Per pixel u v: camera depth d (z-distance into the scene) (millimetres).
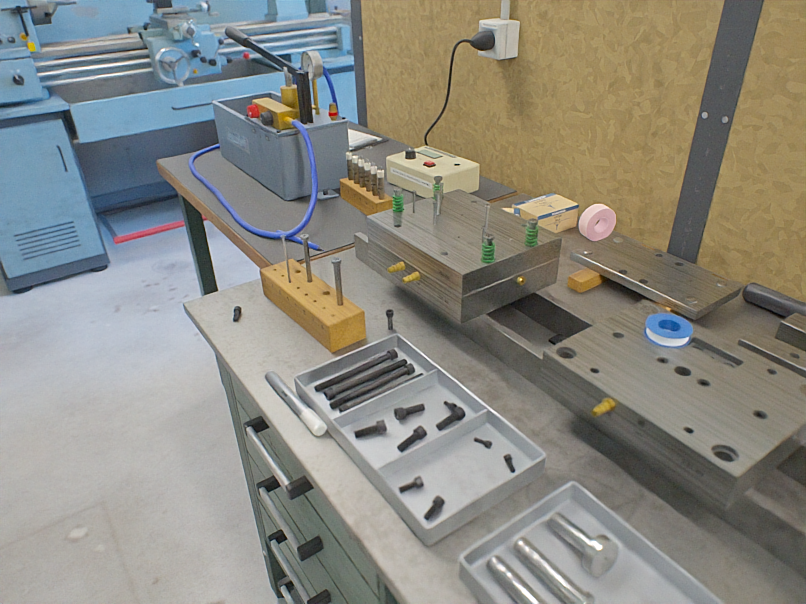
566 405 787
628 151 1178
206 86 2697
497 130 1460
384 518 651
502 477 689
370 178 1311
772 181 975
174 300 2593
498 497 658
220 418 1962
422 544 622
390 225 967
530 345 824
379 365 870
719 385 674
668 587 572
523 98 1358
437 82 1588
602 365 709
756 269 1044
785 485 675
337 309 913
